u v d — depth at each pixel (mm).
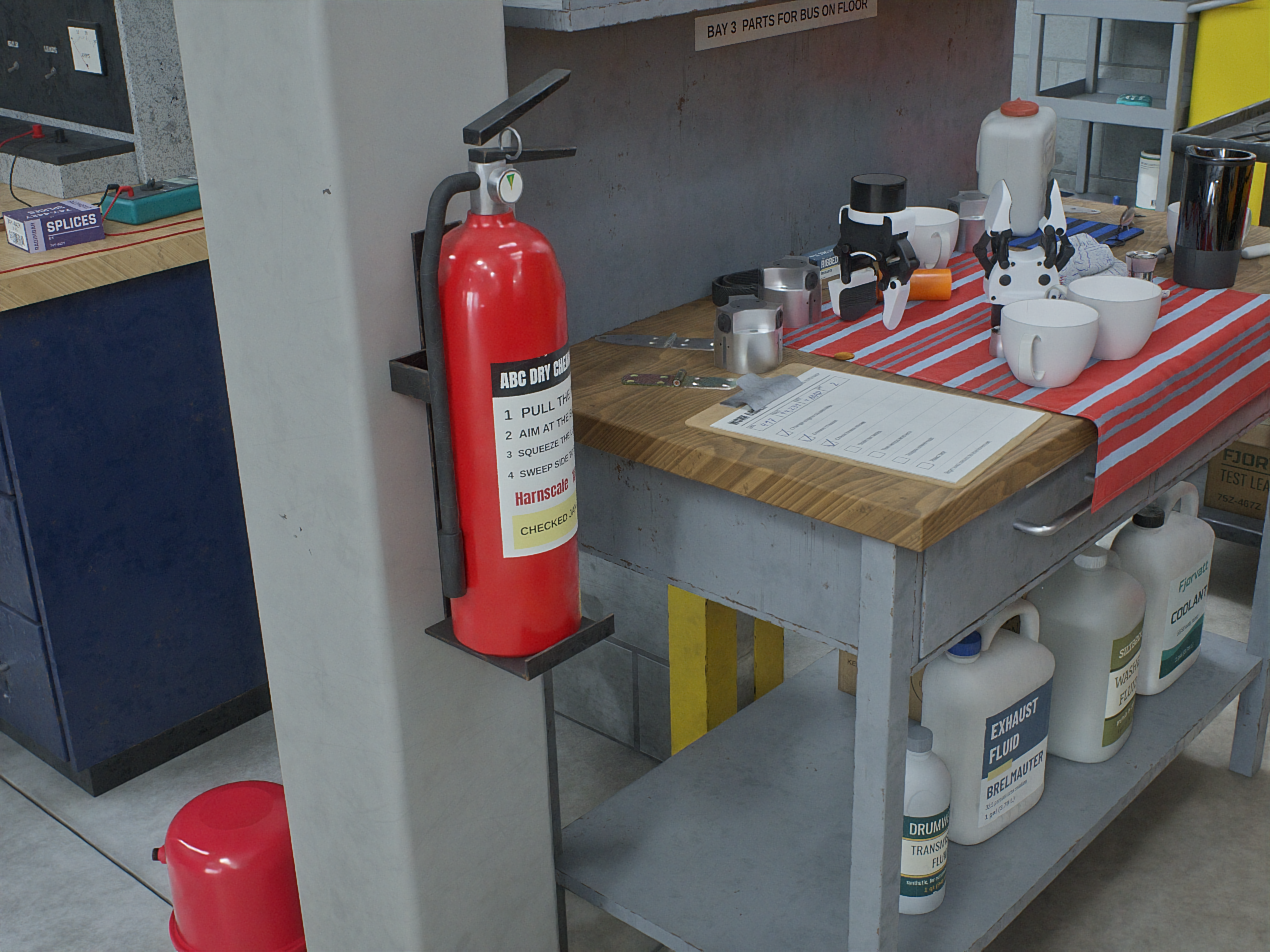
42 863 2445
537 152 1386
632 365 1820
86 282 2340
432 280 1336
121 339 2430
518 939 1795
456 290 1350
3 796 2617
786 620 1656
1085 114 5140
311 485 1509
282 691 1678
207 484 2619
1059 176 5852
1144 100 5115
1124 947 2201
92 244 2413
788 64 2077
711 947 1891
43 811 2574
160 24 2737
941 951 1873
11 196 2742
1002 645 2021
